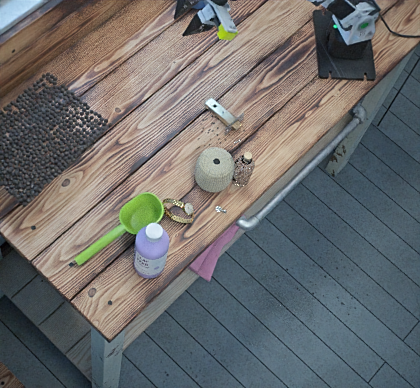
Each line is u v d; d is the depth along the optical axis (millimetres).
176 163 1625
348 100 1747
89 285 1491
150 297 1497
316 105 1730
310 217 2579
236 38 1778
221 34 1428
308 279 2486
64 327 2068
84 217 1548
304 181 2632
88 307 1473
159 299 2134
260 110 1706
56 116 1555
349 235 2570
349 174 2667
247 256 2492
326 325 2430
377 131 2754
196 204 1591
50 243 1518
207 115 1683
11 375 1979
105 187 1581
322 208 2599
